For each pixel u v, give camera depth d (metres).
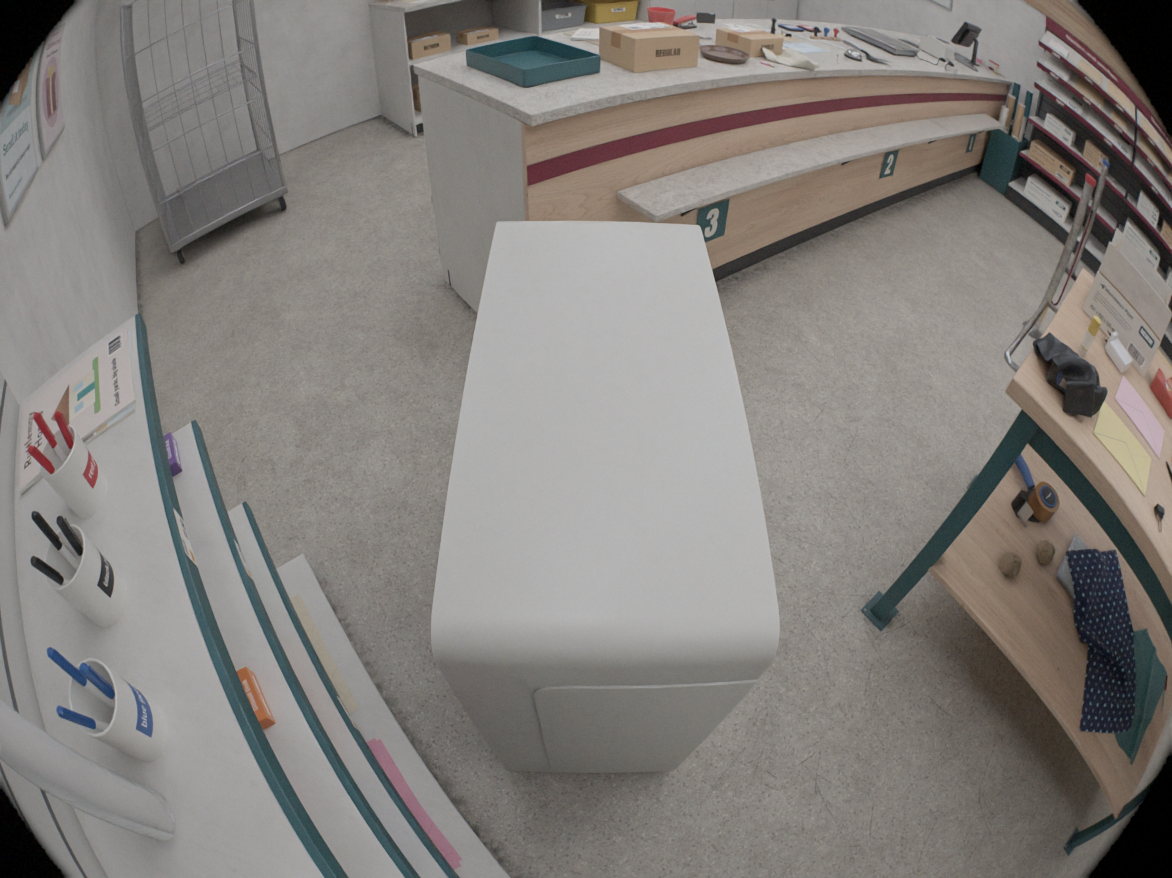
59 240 1.232
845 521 1.738
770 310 2.316
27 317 0.878
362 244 2.606
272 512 1.748
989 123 2.809
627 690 0.713
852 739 1.333
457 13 3.366
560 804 1.267
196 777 0.419
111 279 1.960
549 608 0.658
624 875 1.150
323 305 2.343
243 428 1.951
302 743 0.705
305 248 2.616
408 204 2.812
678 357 0.890
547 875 1.151
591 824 1.235
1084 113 2.258
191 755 0.432
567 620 0.650
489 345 0.903
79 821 0.334
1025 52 2.576
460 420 0.817
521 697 0.756
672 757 1.102
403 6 2.666
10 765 0.167
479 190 1.782
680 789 1.286
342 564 1.650
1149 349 0.844
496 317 0.942
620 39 1.545
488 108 1.494
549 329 0.924
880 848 1.126
